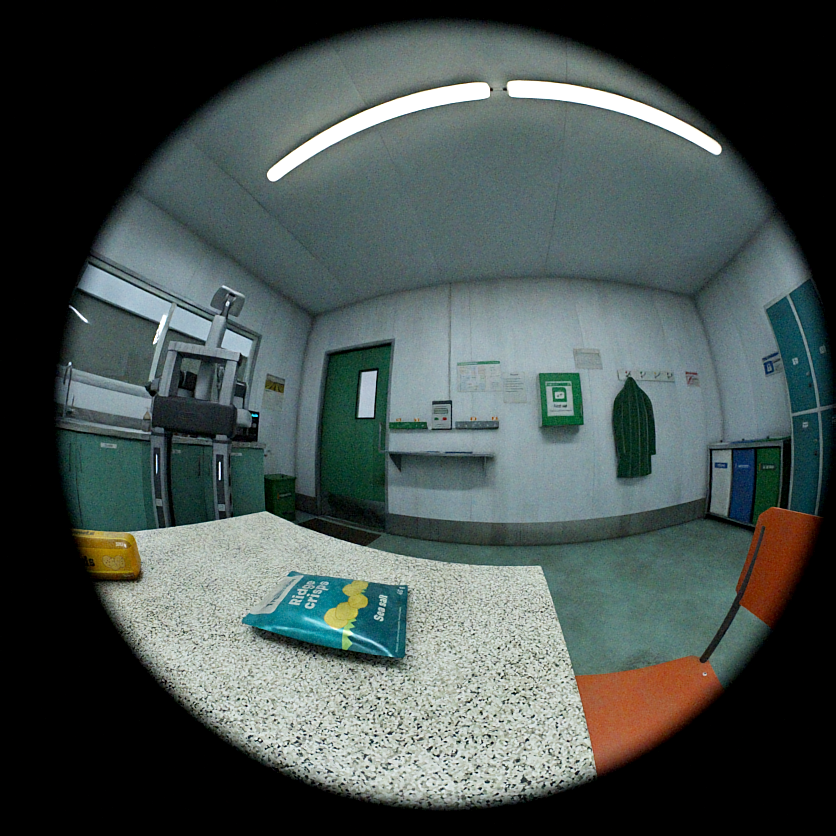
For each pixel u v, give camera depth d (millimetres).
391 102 420
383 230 1531
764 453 577
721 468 1115
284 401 2378
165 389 488
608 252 1493
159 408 461
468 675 117
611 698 114
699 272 1157
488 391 2057
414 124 614
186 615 70
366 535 1966
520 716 63
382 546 1768
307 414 2541
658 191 650
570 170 819
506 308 2132
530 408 1946
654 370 1669
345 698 75
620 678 150
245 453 1377
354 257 1823
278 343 2228
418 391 2218
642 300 1768
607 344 1835
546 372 1953
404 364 2300
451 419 2085
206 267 1076
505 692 92
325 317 2729
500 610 219
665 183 549
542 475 1836
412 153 833
